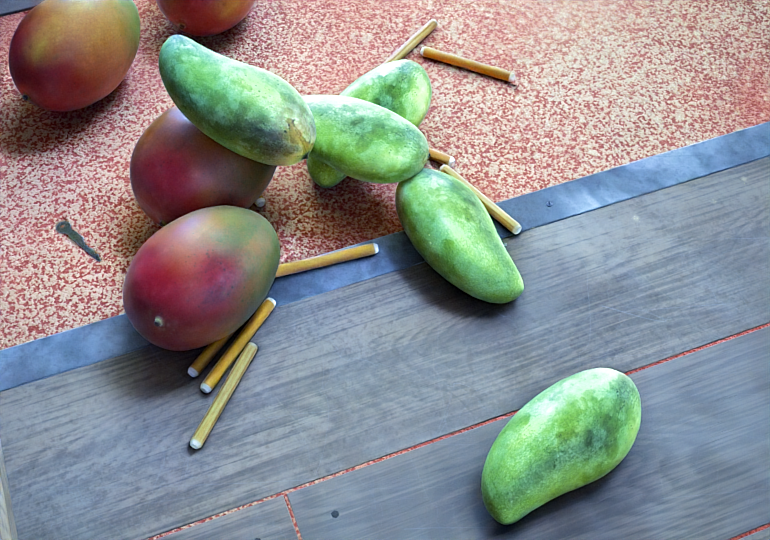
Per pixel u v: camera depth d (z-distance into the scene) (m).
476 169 0.981
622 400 0.769
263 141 0.842
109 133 1.007
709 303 0.890
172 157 0.866
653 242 0.929
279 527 0.768
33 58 0.934
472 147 0.998
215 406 0.816
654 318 0.880
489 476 0.758
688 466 0.799
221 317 0.796
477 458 0.802
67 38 0.934
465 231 0.867
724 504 0.781
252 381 0.842
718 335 0.870
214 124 0.840
